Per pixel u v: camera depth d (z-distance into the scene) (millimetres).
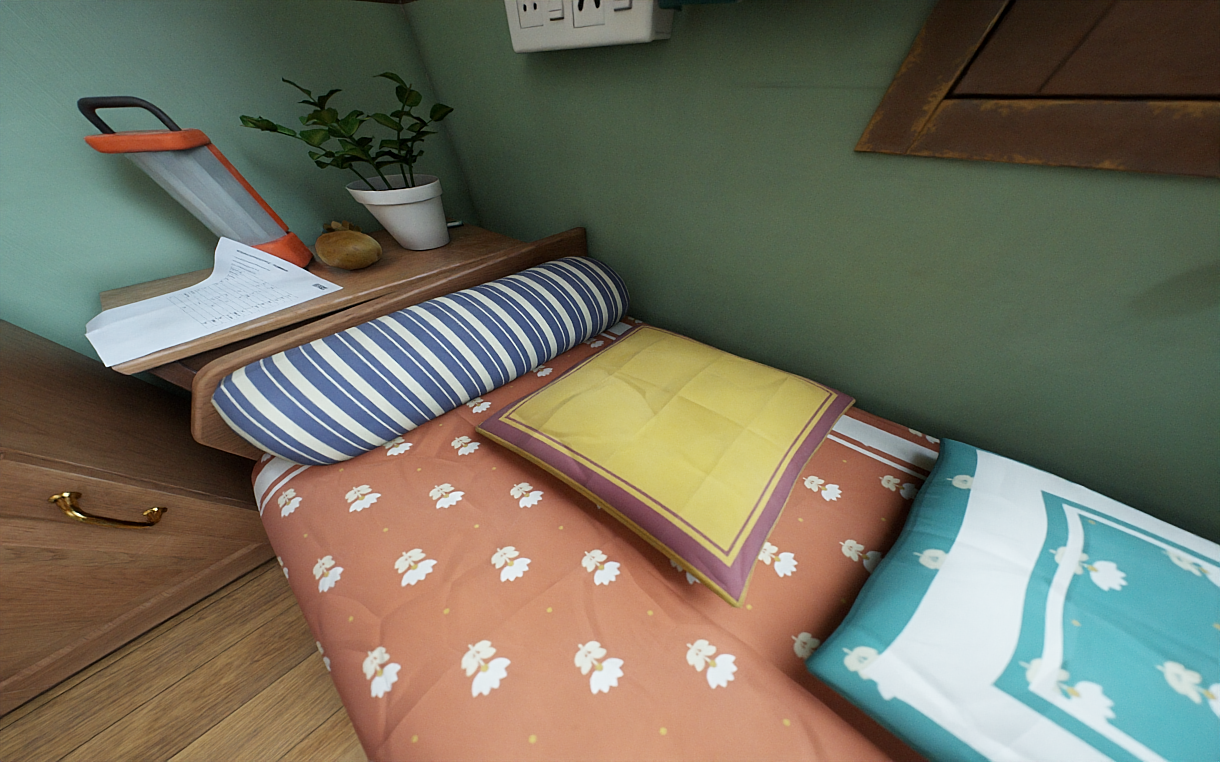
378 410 360
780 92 331
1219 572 245
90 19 394
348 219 683
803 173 365
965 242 323
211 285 534
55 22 382
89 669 590
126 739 526
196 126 490
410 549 340
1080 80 227
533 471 420
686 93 382
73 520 398
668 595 316
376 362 359
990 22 232
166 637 623
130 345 413
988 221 304
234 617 644
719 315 582
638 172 489
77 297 518
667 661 281
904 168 314
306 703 553
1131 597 233
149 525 425
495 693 259
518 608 306
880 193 337
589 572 333
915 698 216
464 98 603
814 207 381
